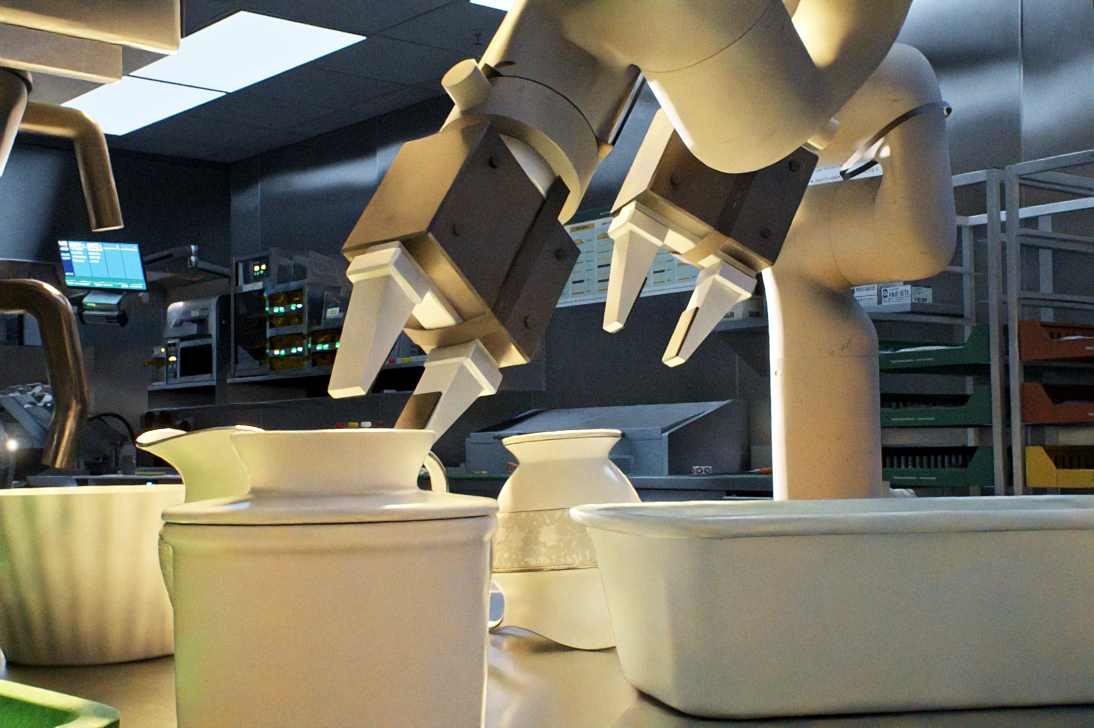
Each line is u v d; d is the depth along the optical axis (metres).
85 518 0.690
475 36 6.190
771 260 0.816
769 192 0.823
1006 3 4.788
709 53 0.697
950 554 0.542
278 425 8.312
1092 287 4.533
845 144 1.270
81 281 7.909
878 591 0.537
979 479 3.986
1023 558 0.549
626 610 0.578
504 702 0.578
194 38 6.174
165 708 0.584
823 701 0.536
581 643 0.721
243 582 0.410
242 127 7.865
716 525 0.513
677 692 0.539
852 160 1.271
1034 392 3.864
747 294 0.823
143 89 7.022
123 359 9.889
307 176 8.120
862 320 1.311
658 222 0.810
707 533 0.513
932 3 5.001
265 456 0.431
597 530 0.600
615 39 0.713
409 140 7.368
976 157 4.851
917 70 1.244
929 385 4.965
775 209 0.822
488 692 0.603
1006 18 4.786
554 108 0.694
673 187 0.802
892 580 0.537
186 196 8.614
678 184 0.804
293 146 8.241
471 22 5.991
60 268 10.337
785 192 0.827
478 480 5.518
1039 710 0.556
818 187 1.317
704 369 5.764
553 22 0.723
